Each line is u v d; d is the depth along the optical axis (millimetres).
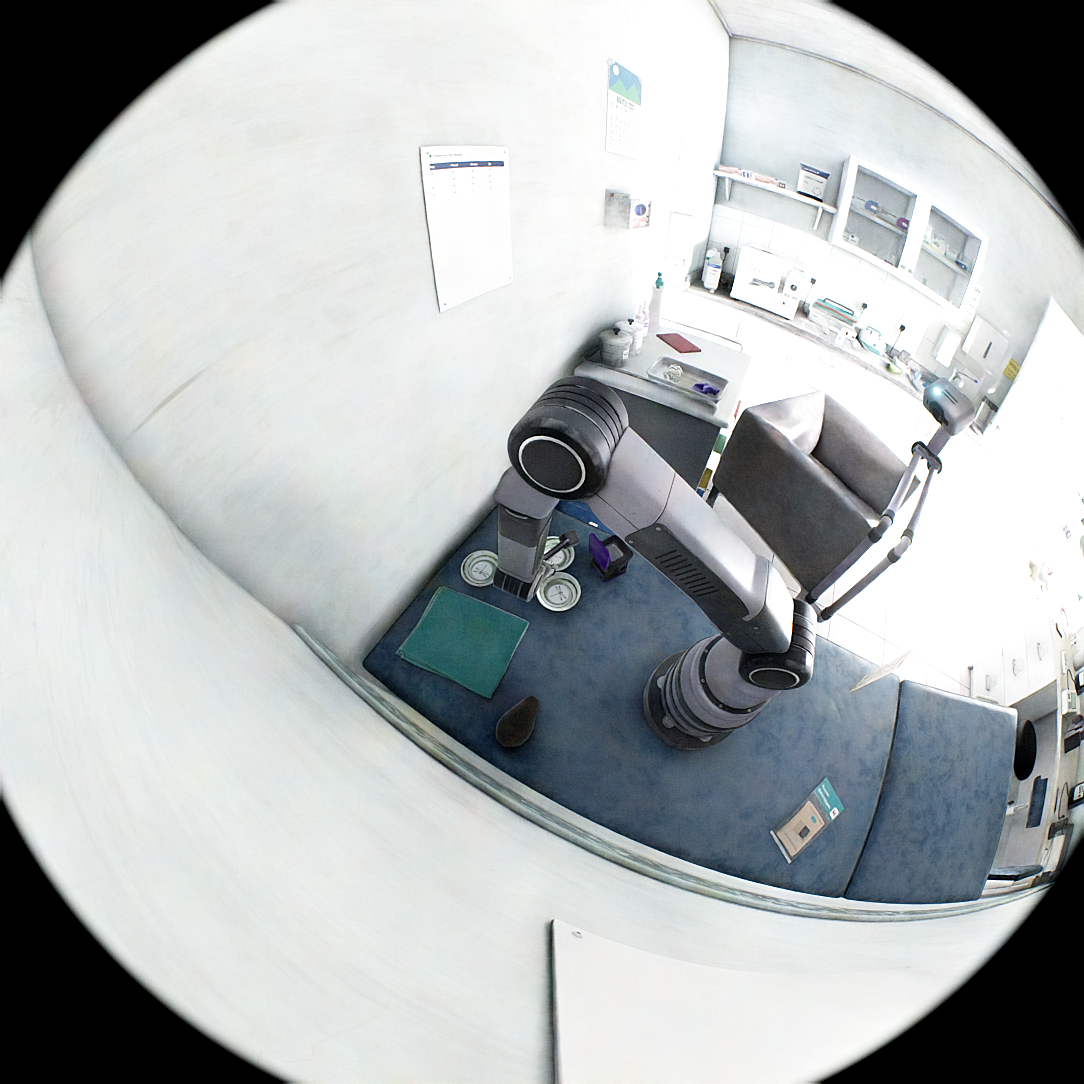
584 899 169
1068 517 741
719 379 967
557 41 234
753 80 662
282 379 362
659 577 852
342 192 269
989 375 1064
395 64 150
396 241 386
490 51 203
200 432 288
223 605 254
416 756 367
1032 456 881
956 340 1096
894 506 398
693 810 544
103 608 66
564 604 799
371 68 136
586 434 249
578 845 363
